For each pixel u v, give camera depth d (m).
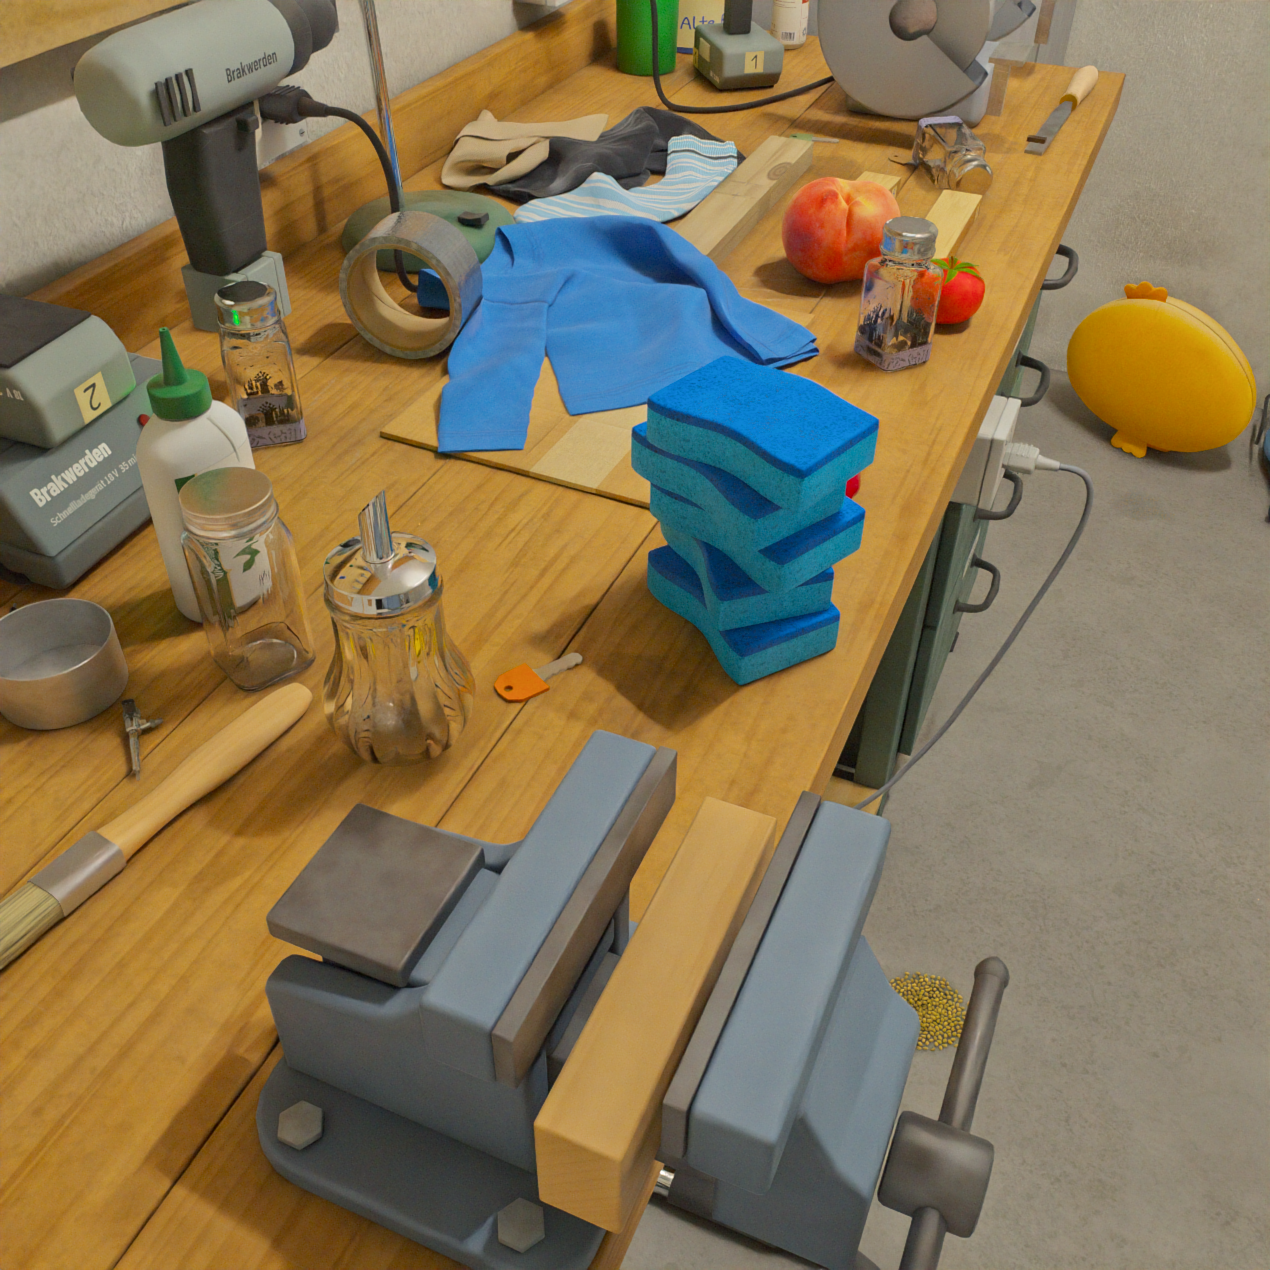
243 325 0.792
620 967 0.402
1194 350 2.254
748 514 0.610
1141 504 2.367
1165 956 1.587
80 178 0.889
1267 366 2.597
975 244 1.114
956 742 1.879
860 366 0.939
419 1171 0.448
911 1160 0.407
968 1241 1.313
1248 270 2.500
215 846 0.581
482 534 0.771
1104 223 2.559
